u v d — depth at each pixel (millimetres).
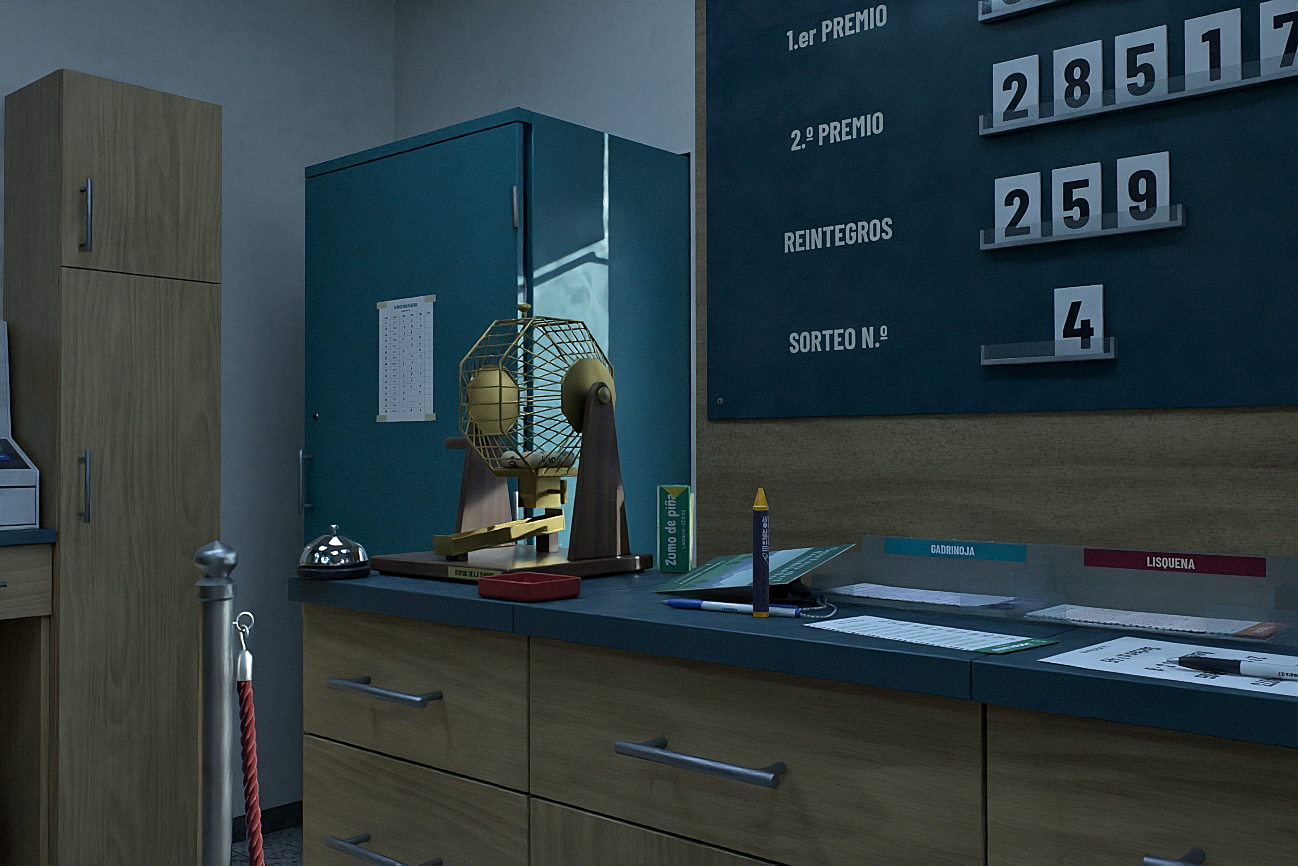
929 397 1170
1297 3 953
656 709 1056
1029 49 1106
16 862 2801
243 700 1846
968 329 1144
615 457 1421
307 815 1417
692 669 1030
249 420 3461
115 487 2808
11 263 2910
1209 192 1001
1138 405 1037
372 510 2931
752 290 1314
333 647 1385
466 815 1225
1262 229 973
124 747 2817
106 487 2792
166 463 2904
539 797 1162
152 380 2880
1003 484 1123
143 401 2862
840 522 1241
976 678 835
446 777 1247
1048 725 820
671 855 1043
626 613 1080
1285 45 959
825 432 1254
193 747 2947
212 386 2998
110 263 2806
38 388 2796
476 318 2680
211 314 2998
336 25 3704
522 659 1172
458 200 2726
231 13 3434
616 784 1087
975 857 855
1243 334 982
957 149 1153
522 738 1171
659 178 2957
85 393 2758
